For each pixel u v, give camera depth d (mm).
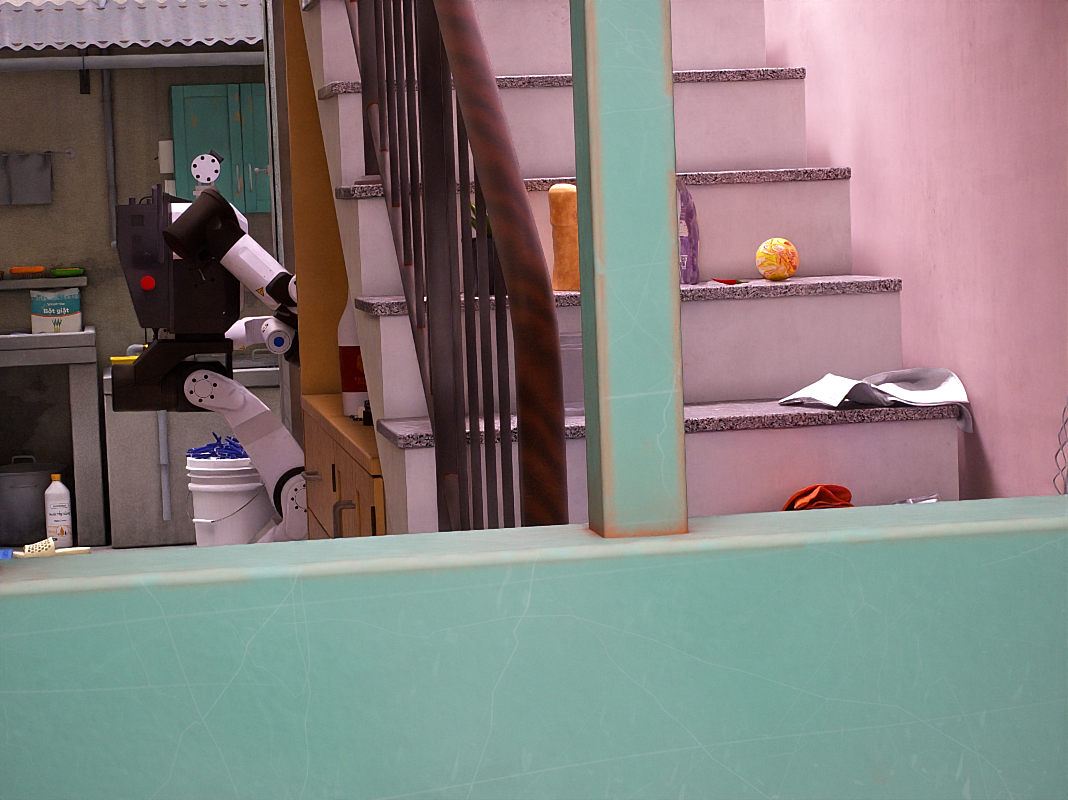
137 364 5832
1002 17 3591
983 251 3717
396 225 3932
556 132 4403
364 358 4123
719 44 4702
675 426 413
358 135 4345
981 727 418
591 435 419
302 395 5362
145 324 5813
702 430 3681
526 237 2795
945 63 3840
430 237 3459
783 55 4735
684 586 407
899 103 4069
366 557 401
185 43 9353
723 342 3955
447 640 401
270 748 398
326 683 398
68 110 9716
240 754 397
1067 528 418
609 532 412
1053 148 3425
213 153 5869
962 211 3798
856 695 414
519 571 402
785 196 4218
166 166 9561
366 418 4575
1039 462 3537
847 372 3993
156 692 394
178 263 5772
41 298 9643
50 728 392
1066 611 419
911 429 3749
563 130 4405
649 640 407
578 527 427
